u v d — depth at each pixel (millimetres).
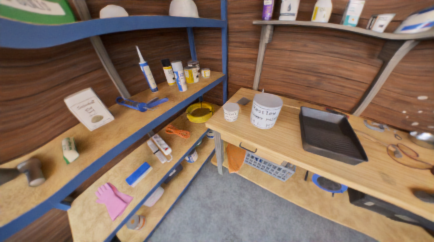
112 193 604
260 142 542
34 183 246
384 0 349
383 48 405
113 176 702
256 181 910
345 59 577
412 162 368
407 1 330
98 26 255
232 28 828
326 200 745
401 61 409
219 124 656
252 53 865
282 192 829
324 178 718
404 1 332
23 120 341
